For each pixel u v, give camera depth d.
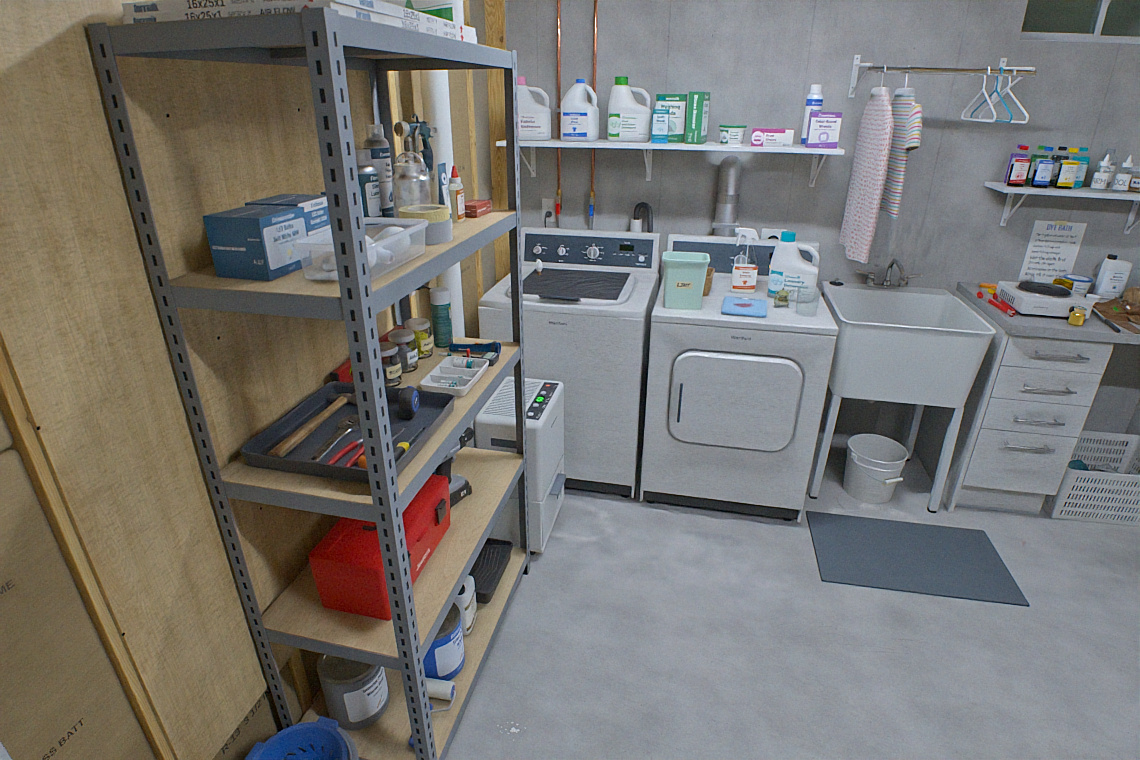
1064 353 2.341
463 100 2.480
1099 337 2.252
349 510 1.226
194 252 1.209
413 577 1.587
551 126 2.988
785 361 2.320
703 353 2.382
